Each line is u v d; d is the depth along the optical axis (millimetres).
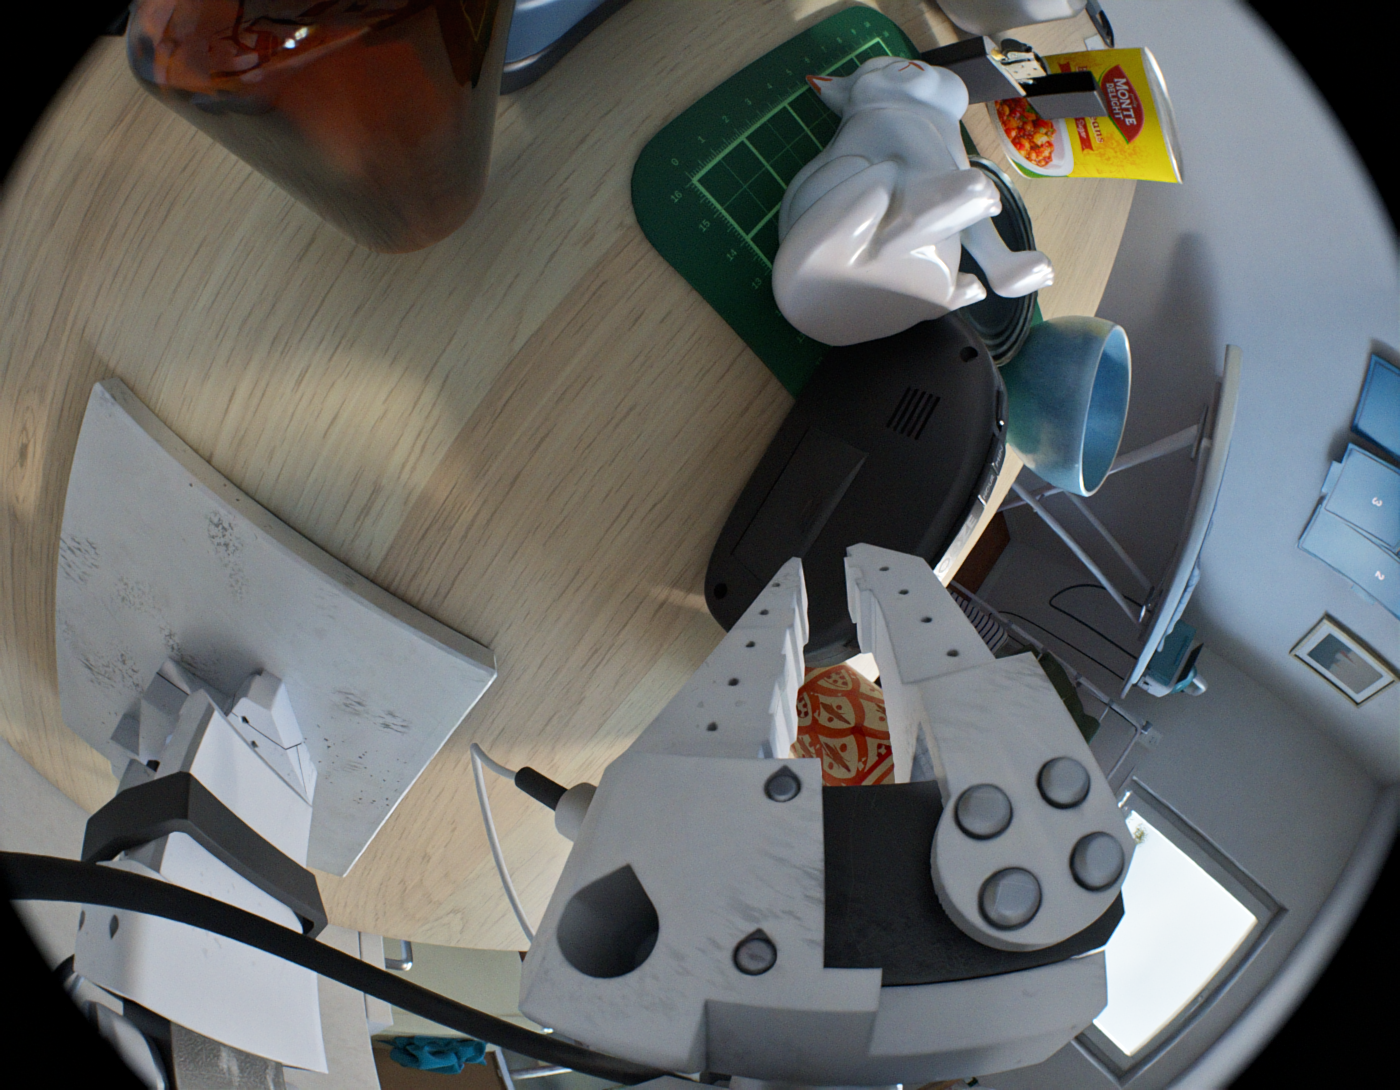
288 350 85
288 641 99
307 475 99
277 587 93
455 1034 426
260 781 70
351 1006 122
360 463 106
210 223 56
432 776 155
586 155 98
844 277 96
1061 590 1523
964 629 68
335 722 114
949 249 86
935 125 79
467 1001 512
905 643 70
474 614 138
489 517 129
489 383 114
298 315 83
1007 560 1867
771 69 99
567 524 141
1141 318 549
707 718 69
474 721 154
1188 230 316
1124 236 448
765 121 108
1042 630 1602
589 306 117
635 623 167
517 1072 813
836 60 104
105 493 55
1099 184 200
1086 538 1343
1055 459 161
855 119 83
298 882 59
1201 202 253
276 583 93
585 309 117
